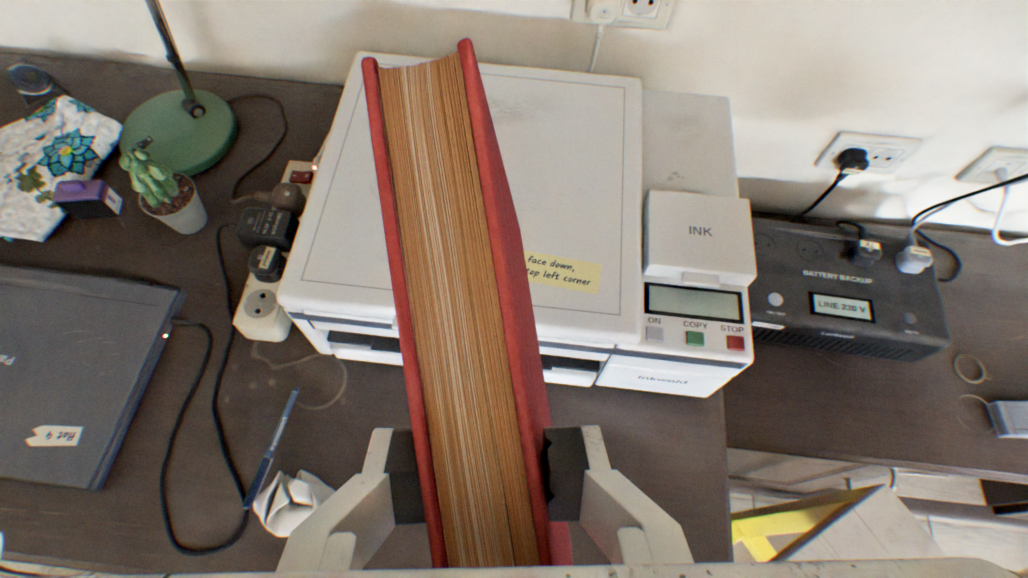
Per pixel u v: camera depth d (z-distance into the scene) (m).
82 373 0.594
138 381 0.596
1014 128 0.776
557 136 0.582
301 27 0.758
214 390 0.614
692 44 0.713
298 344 0.639
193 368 0.624
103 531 0.549
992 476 0.789
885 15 0.649
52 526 0.550
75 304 0.629
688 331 0.507
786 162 0.887
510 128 0.586
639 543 0.110
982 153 0.823
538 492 0.124
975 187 0.890
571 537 0.555
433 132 0.142
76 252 0.687
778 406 0.822
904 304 0.798
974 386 0.842
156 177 0.620
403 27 0.740
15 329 0.615
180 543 0.545
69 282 0.642
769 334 0.824
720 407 0.619
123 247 0.691
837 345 0.824
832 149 0.838
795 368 0.849
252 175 0.744
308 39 0.775
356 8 0.722
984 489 1.204
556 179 0.558
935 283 0.815
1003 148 0.805
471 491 0.129
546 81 0.617
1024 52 0.671
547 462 0.134
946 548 1.247
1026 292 0.915
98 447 0.561
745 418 0.813
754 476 1.124
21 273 0.645
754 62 0.727
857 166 0.826
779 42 0.697
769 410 0.819
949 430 0.811
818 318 0.786
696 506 0.570
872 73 0.722
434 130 0.142
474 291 0.135
